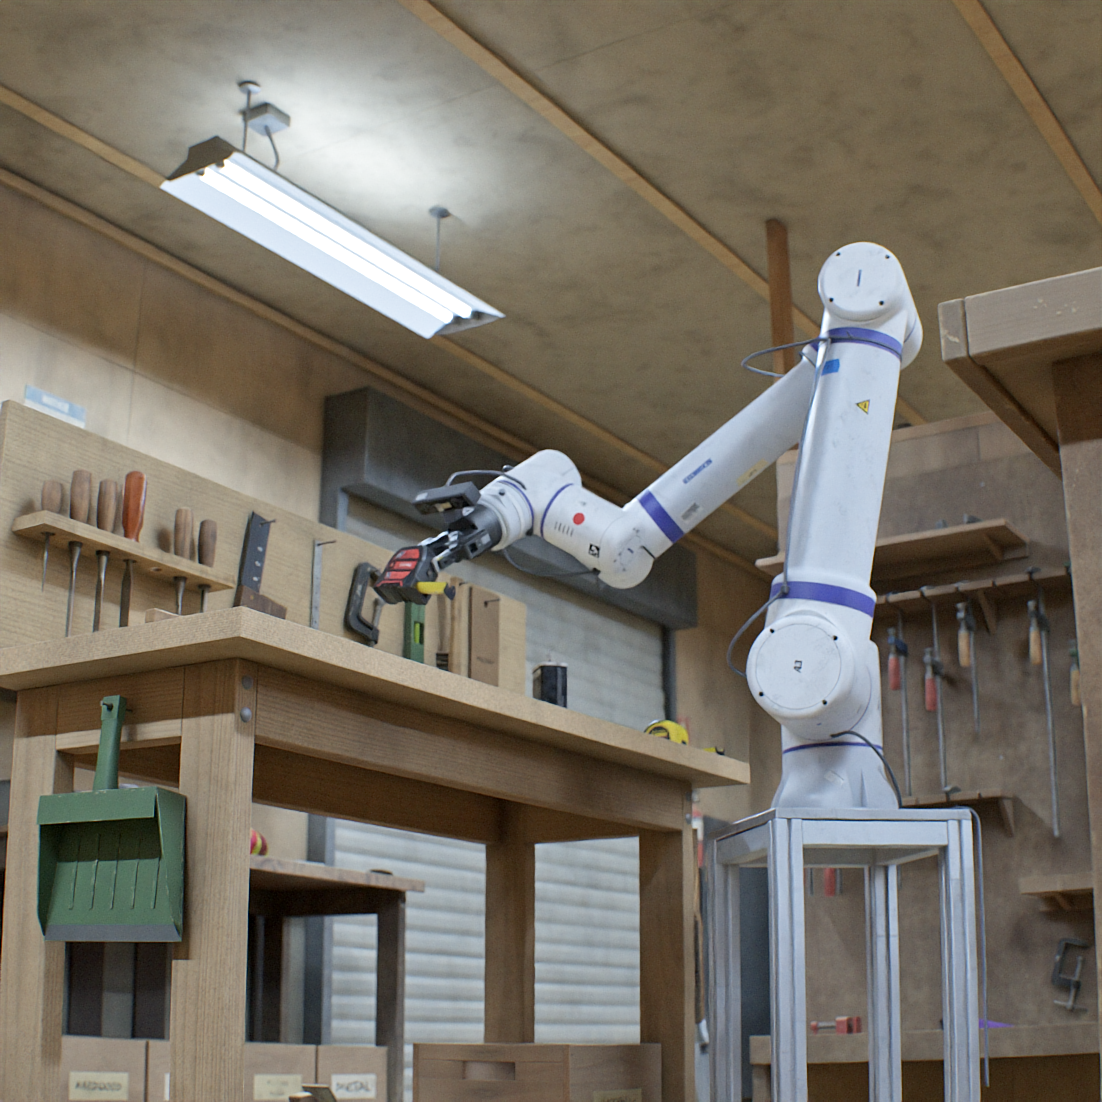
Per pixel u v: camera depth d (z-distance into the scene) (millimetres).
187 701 1978
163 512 2446
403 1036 4899
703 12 4156
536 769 2459
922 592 4472
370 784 2717
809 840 2348
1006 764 4335
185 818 1931
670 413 6884
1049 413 1182
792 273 5619
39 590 2212
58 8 4088
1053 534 4431
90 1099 3857
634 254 5496
